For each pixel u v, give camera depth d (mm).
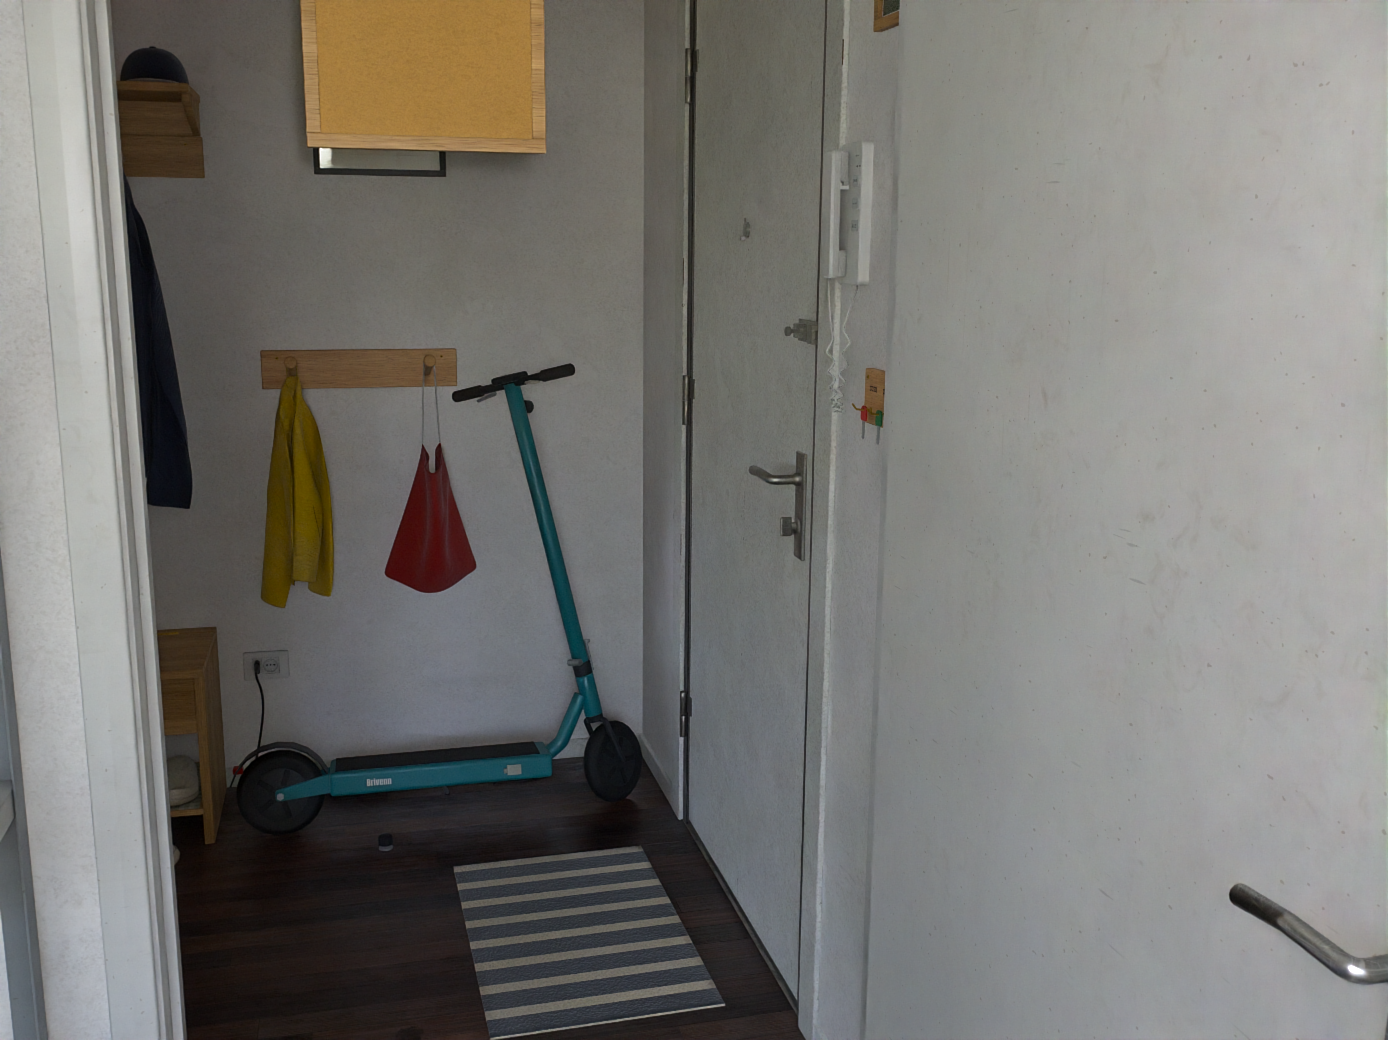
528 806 3523
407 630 3673
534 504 3433
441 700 3736
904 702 1606
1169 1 1064
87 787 1464
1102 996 1224
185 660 3241
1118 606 1171
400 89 1513
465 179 3476
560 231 3563
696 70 3021
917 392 1532
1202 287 1042
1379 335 874
